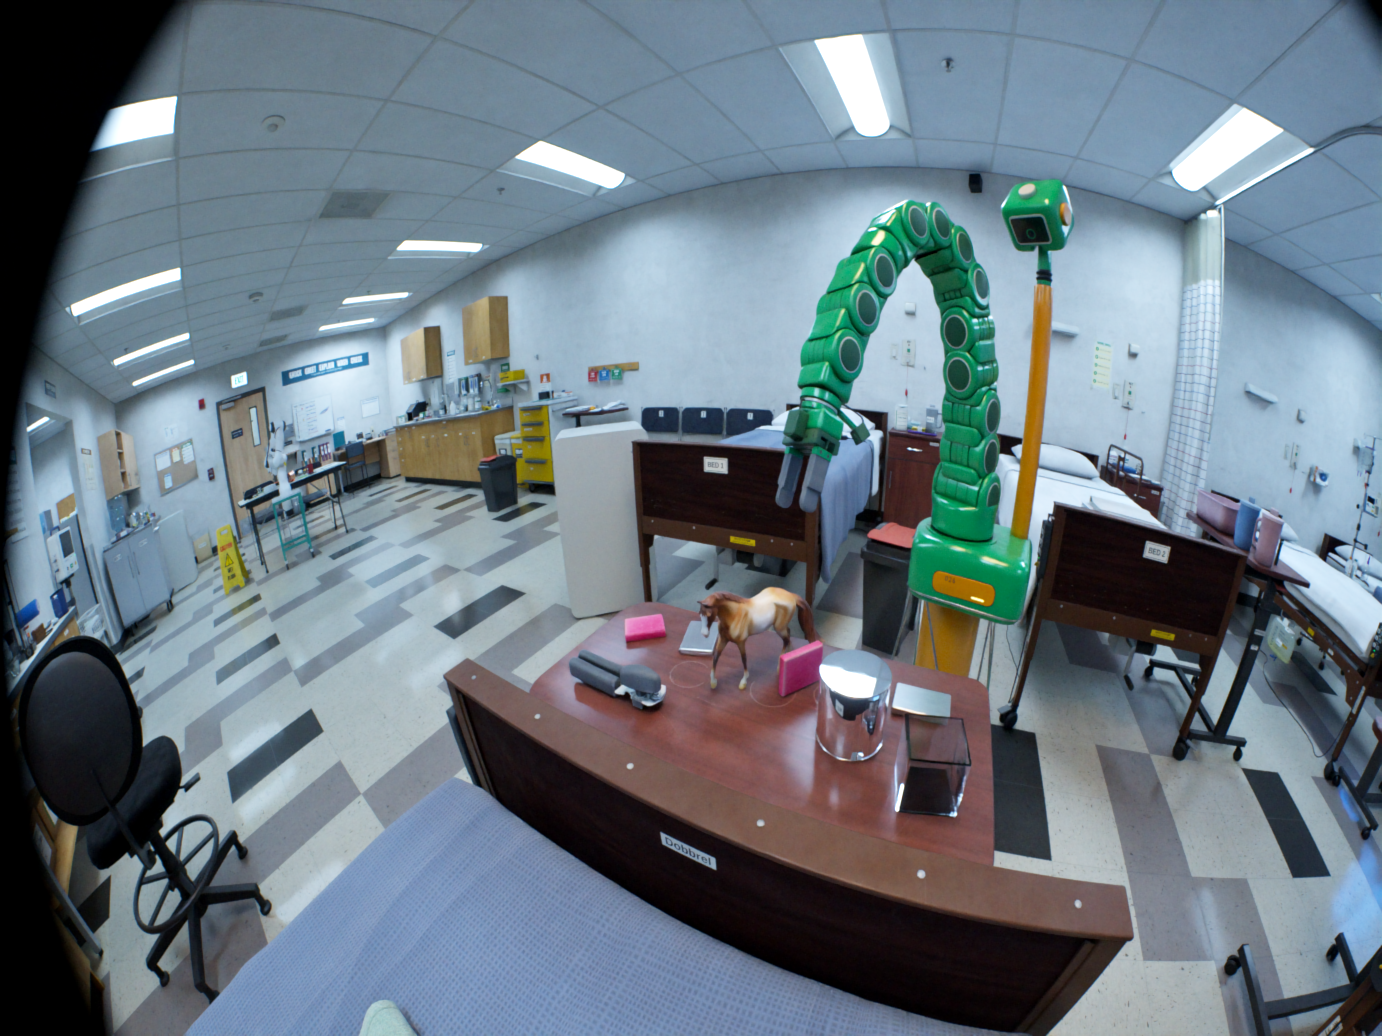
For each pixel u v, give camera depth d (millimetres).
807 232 3364
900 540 2021
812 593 1880
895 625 2125
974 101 1778
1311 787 999
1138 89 1088
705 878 448
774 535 1869
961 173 2719
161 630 1674
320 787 1147
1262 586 1821
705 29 1404
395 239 2869
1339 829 754
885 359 3497
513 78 1446
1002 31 1147
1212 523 1448
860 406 3711
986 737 613
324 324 4402
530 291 4640
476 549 3375
